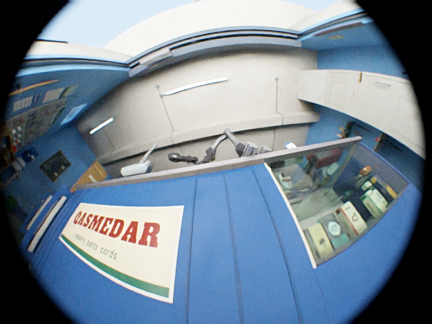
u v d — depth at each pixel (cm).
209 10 85.0
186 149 264.2
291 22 82.4
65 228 26.3
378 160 22.7
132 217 32.4
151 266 19.0
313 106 188.9
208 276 17.0
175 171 45.5
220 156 280.1
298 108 197.3
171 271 18.2
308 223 50.9
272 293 11.3
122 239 25.3
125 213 34.2
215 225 27.3
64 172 149.3
